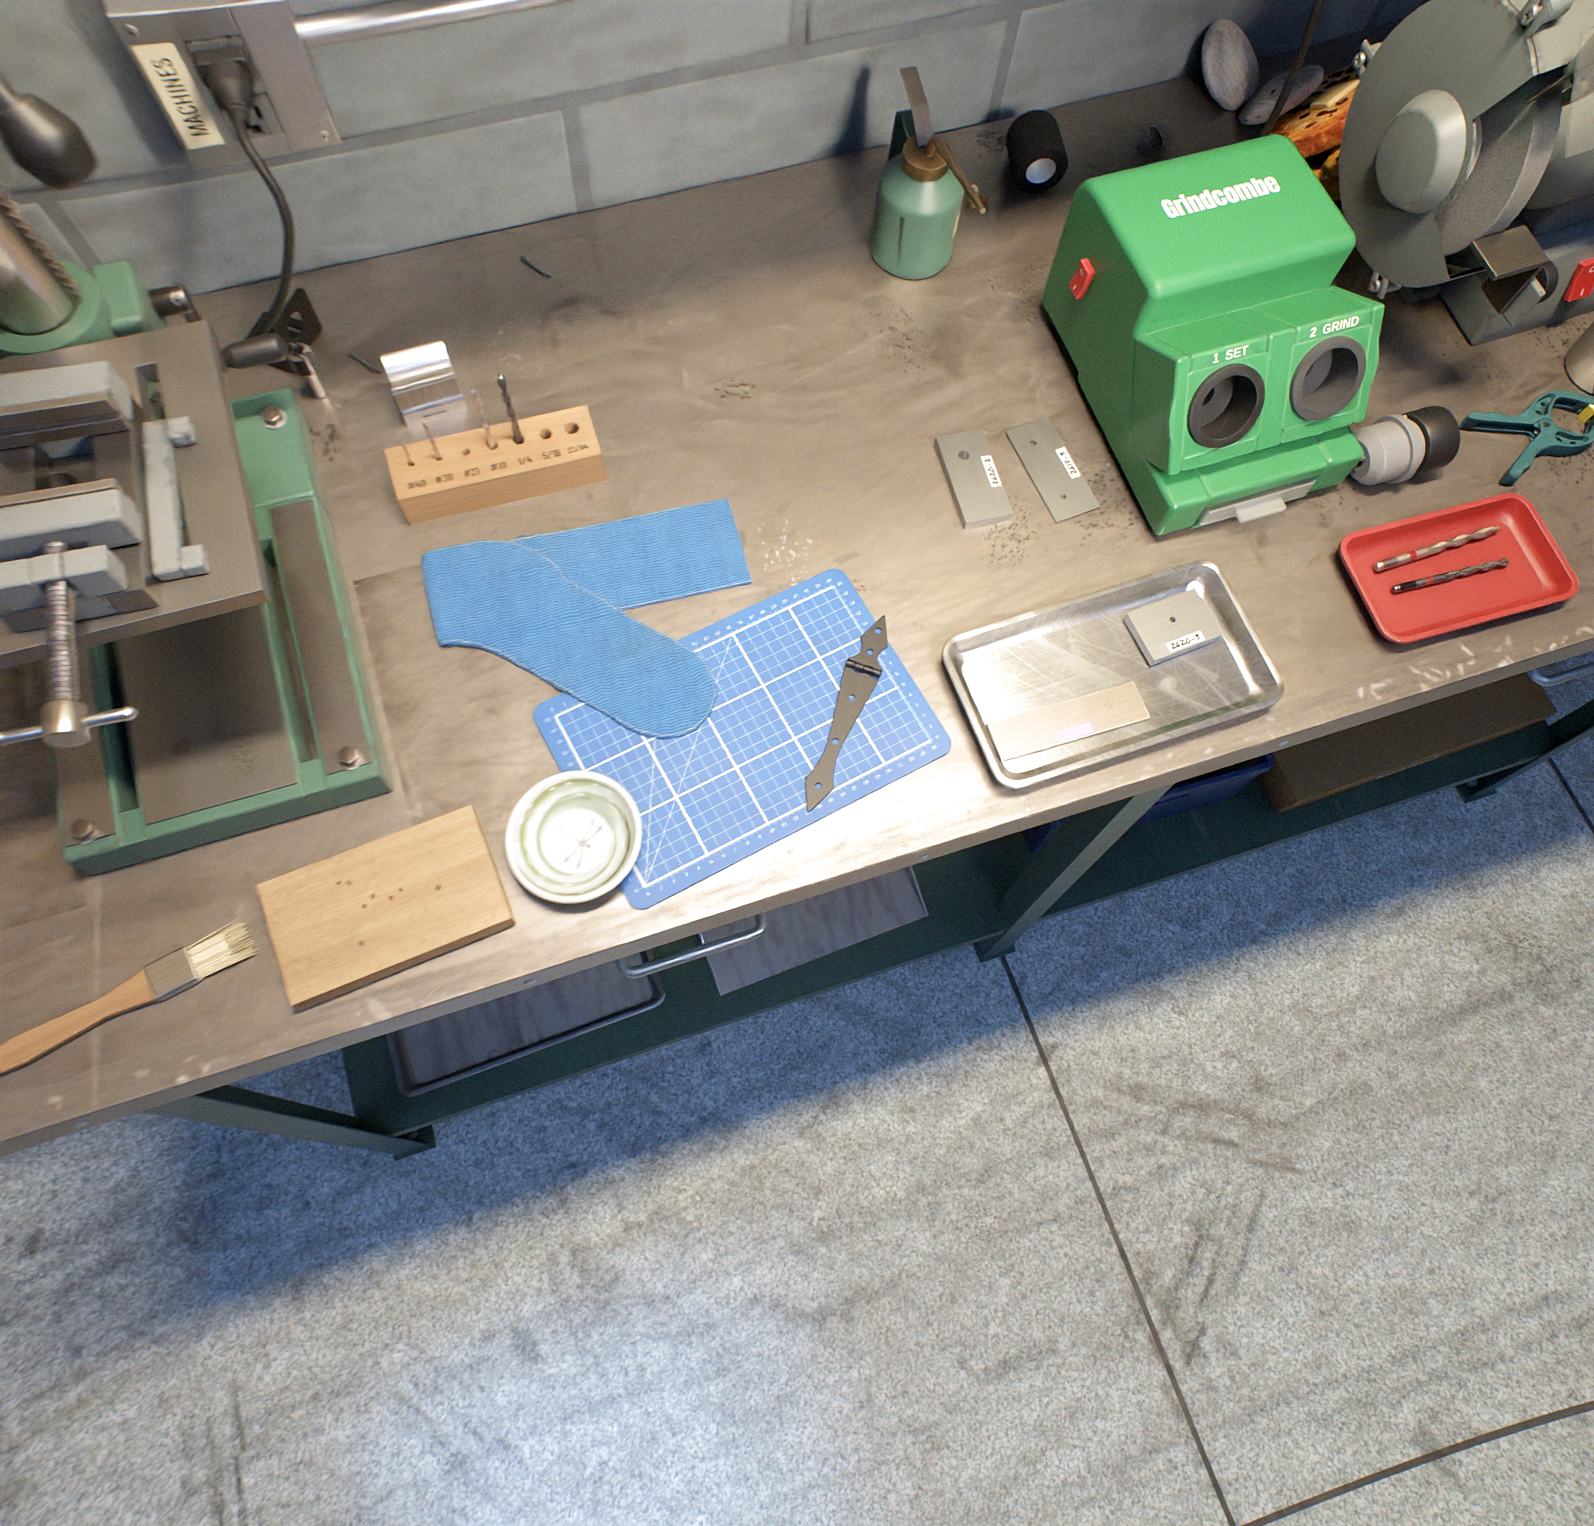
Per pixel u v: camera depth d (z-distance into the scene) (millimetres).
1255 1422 1525
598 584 911
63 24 809
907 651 903
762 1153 1621
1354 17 1160
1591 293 1020
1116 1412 1523
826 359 1001
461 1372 1512
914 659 901
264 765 811
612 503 941
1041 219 1065
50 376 656
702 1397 1511
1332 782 1578
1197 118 1116
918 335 1013
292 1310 1531
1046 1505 1483
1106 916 1761
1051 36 1055
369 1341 1521
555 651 888
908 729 876
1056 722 878
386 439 954
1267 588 935
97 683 831
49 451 686
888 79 1040
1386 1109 1674
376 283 1011
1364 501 968
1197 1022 1709
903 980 1714
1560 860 1820
